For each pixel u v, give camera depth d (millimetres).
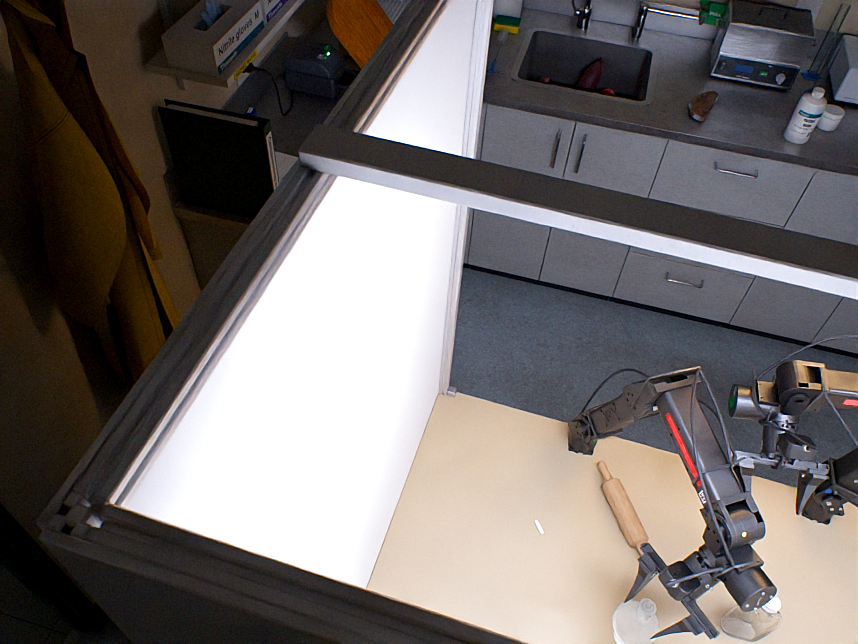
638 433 2560
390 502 1367
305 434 700
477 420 1604
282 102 2233
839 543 1452
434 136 913
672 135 2237
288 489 693
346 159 495
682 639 1315
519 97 2313
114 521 335
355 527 1084
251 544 628
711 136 2219
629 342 2835
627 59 2596
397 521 1439
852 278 441
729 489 1088
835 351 2838
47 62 1137
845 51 2361
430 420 1599
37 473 1610
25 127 1235
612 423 1356
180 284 2040
